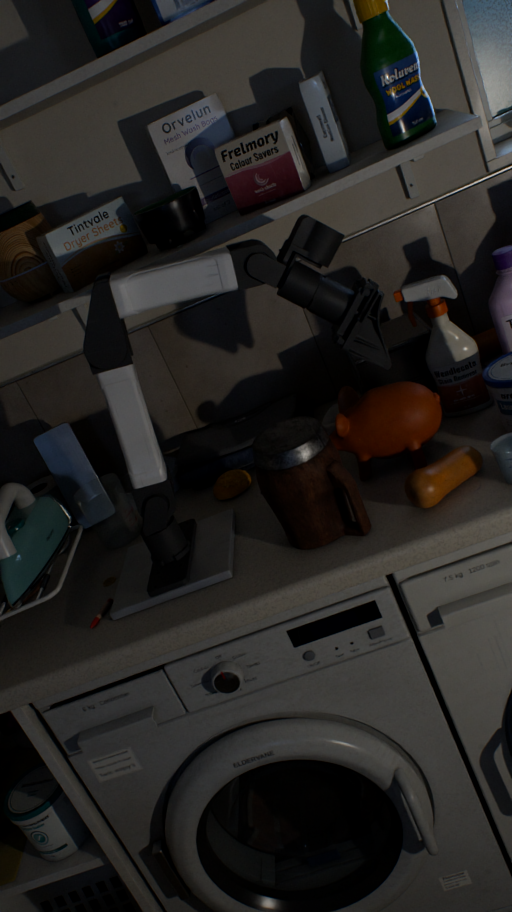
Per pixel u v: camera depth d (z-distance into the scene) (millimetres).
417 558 1205
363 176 1369
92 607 1423
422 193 1622
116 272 1492
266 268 1226
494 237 1647
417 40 1516
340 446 1405
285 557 1306
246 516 1482
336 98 1554
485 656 1319
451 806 1447
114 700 1349
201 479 1641
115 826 1465
